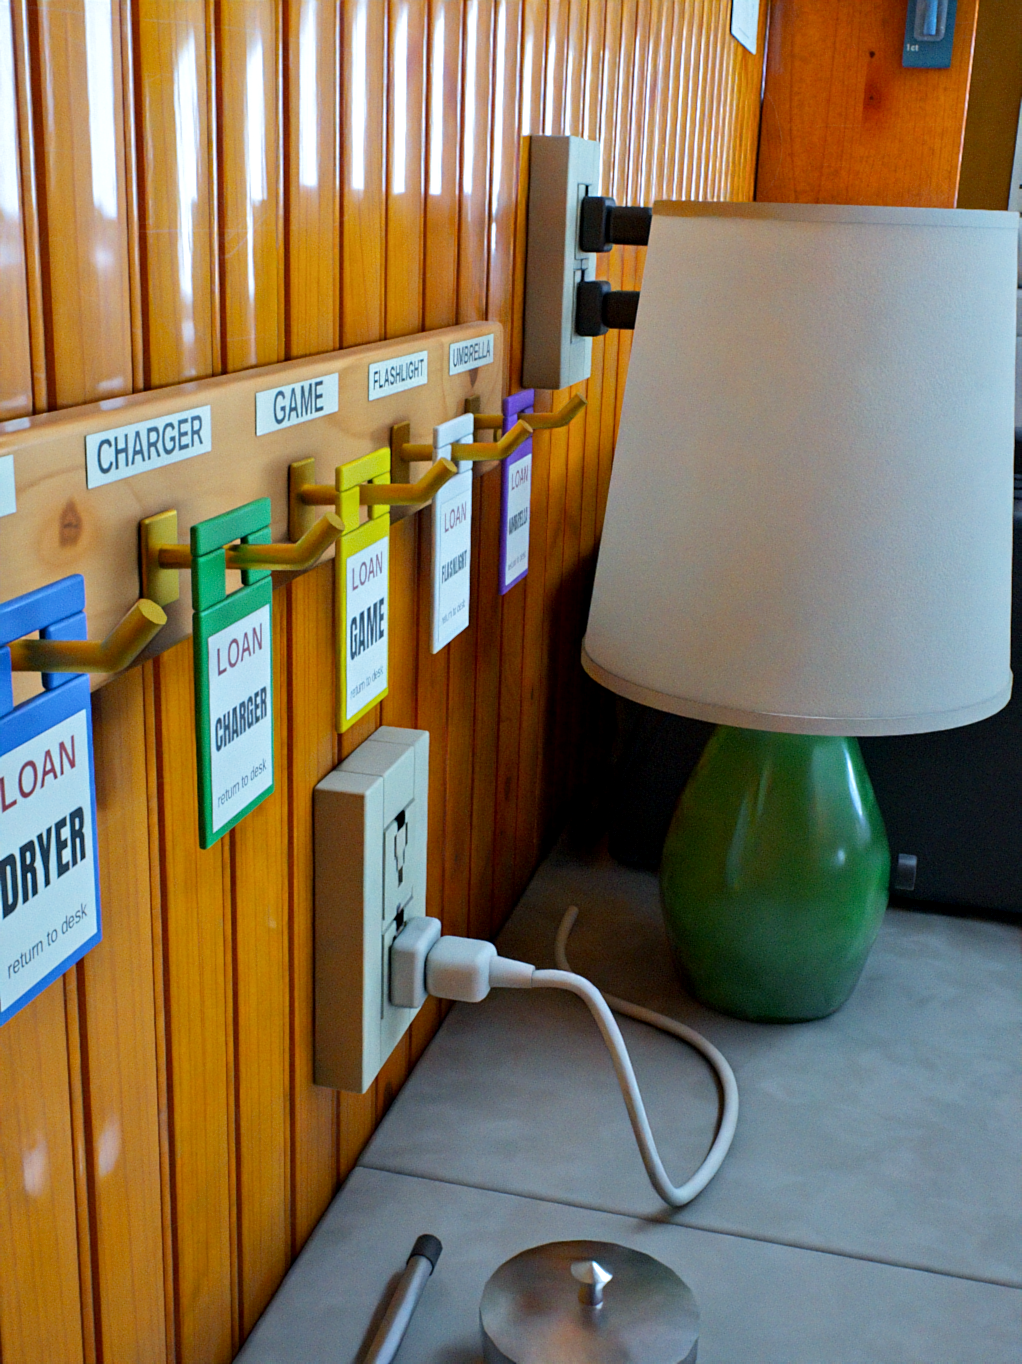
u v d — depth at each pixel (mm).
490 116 652
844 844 695
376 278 536
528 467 621
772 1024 723
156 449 357
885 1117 651
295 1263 550
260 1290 531
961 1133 642
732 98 1375
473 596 705
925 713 631
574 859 899
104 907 392
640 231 737
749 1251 564
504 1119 640
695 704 637
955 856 829
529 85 704
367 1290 537
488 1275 546
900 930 824
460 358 585
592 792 984
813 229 591
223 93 410
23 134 324
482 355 614
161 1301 451
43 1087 372
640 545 653
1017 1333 527
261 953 499
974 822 821
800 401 602
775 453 609
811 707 623
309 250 475
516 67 681
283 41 446
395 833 556
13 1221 364
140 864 409
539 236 725
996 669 658
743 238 603
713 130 1280
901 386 601
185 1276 467
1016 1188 607
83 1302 406
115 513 342
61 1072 379
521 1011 727
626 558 663
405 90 545
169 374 396
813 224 590
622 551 666
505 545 599
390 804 550
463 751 716
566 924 767
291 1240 561
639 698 656
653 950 791
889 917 839
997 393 628
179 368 401
